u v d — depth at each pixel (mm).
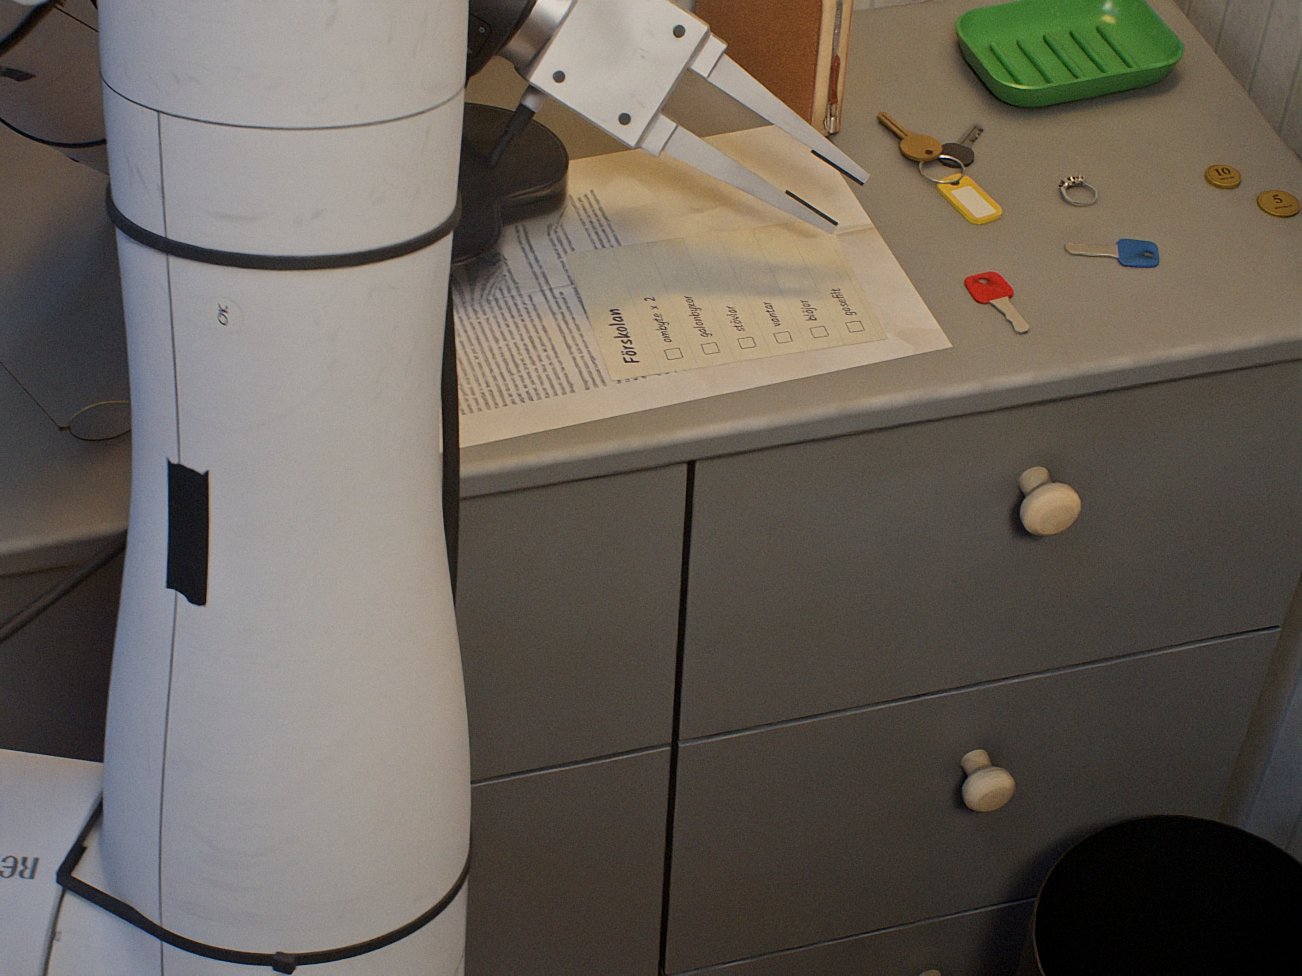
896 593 1246
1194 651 1361
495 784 1271
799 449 1143
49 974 731
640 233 1198
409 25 591
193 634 666
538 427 1086
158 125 595
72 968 731
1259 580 1327
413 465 666
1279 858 1376
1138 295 1171
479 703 1217
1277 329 1154
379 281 622
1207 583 1316
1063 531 1246
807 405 1103
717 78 1099
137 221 618
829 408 1103
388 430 650
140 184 610
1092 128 1279
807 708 1298
